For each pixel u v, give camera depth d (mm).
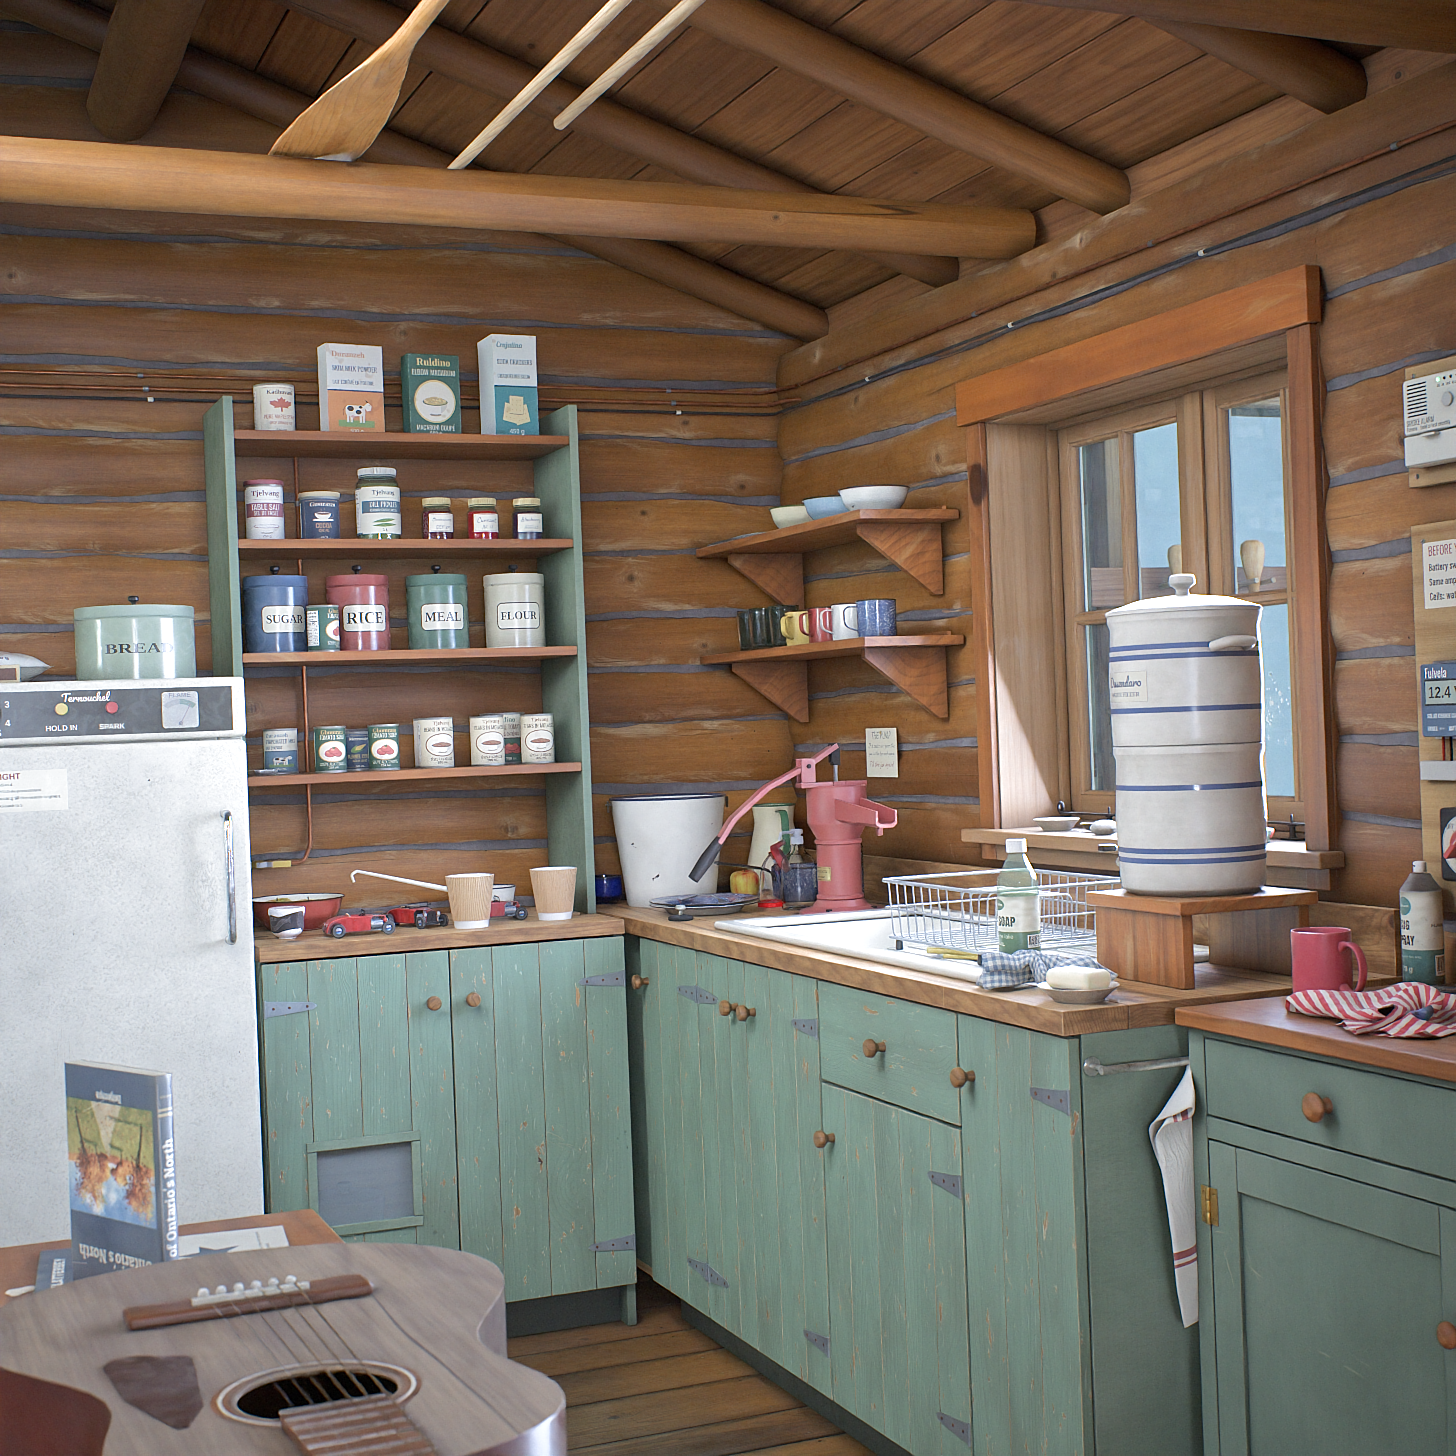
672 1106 4262
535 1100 4324
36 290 4408
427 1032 4236
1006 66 3541
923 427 4395
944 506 4224
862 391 4652
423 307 4735
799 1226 3688
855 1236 3475
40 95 4414
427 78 4272
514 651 4513
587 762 4573
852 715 4750
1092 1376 2839
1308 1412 2622
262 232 4597
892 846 4589
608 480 4900
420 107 4434
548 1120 4335
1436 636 2940
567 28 3858
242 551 4356
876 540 4252
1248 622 3072
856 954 3523
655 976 4327
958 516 4236
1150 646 3061
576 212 3662
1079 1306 2831
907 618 4499
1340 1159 2535
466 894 4316
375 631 4468
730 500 5029
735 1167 3957
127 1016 3813
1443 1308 2376
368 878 4665
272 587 4382
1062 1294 2866
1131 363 3601
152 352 4499
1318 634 3185
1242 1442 2742
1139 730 3079
